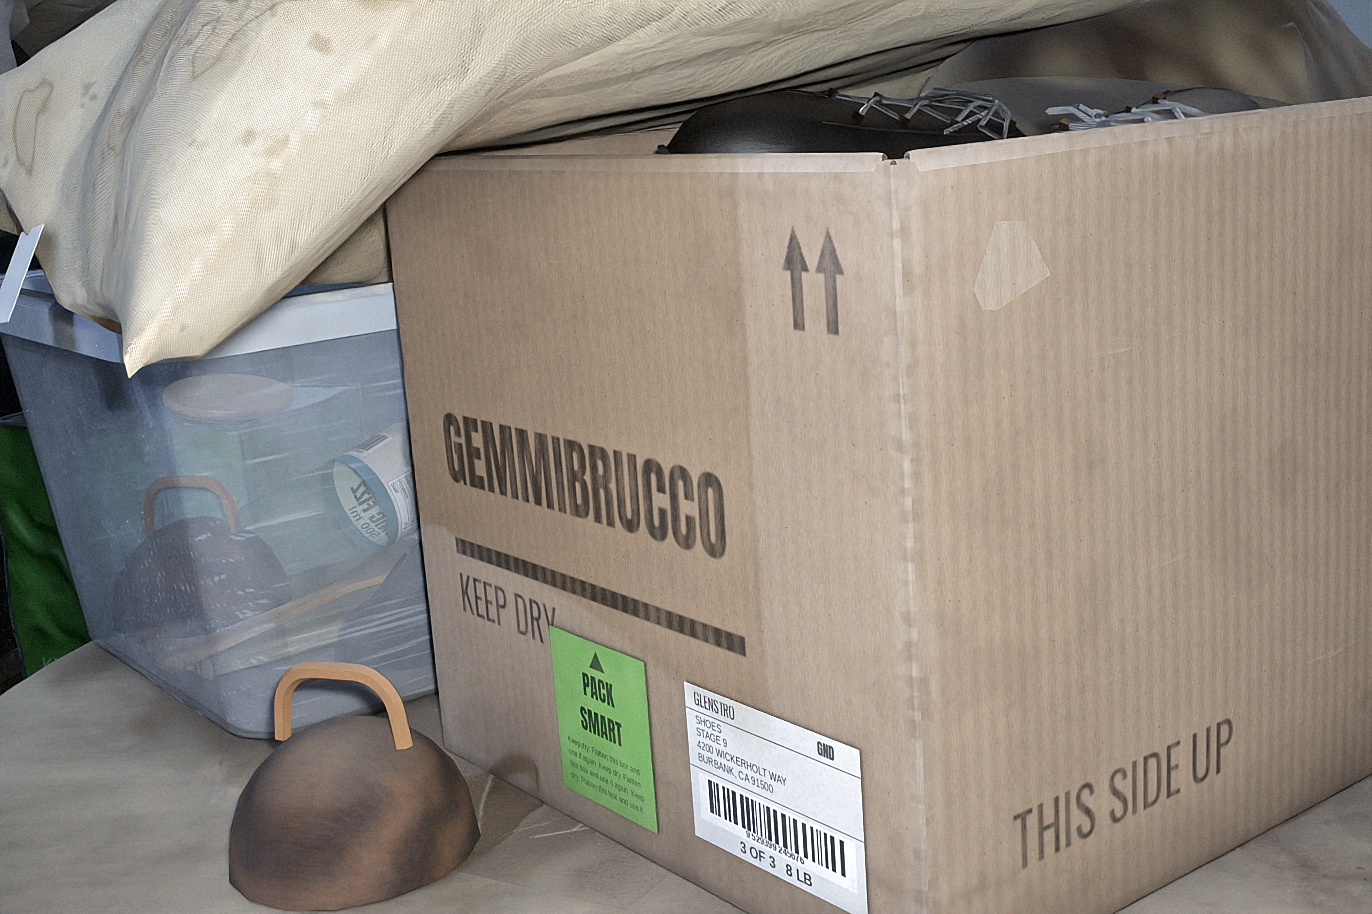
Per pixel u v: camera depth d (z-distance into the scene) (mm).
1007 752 592
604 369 672
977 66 817
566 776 754
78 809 811
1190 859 669
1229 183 627
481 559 783
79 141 730
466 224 734
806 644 601
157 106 532
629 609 690
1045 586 593
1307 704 704
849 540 572
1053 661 601
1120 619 621
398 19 494
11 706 959
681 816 688
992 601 577
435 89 512
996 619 580
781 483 596
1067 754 612
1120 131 586
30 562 2170
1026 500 581
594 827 746
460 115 540
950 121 807
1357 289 687
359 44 489
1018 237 561
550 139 832
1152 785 646
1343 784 732
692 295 617
